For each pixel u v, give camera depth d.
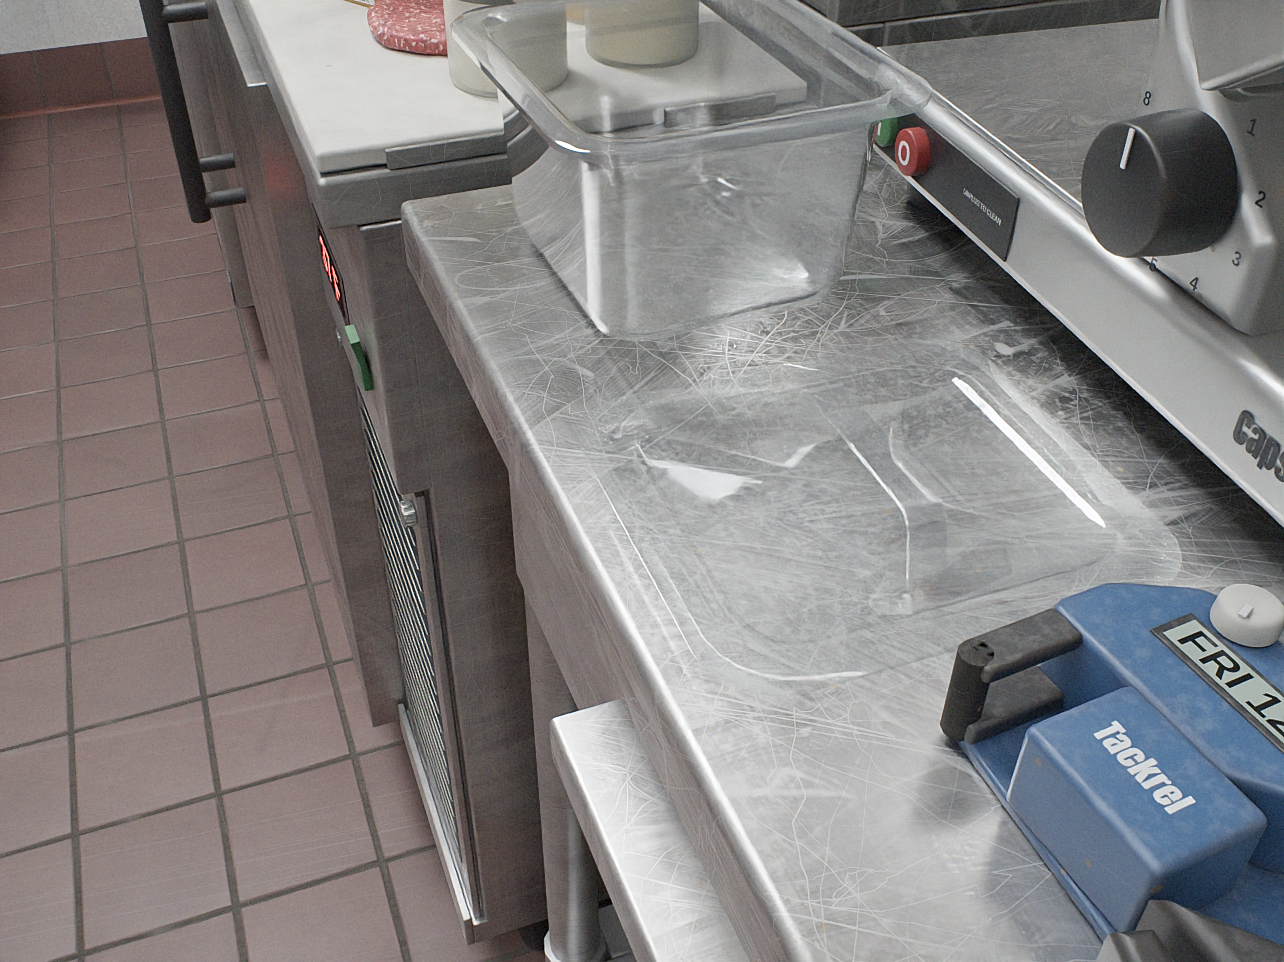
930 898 0.322
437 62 0.753
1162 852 0.291
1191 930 0.283
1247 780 0.309
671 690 0.377
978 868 0.329
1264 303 0.407
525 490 0.493
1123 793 0.304
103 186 2.683
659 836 0.459
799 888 0.324
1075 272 0.481
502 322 0.543
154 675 1.578
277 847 1.380
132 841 1.384
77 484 1.879
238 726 1.515
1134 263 0.455
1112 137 0.410
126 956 1.275
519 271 0.578
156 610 1.670
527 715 0.966
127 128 2.923
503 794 1.013
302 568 1.737
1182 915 0.285
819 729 0.366
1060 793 0.314
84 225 2.537
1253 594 0.347
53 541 1.777
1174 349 0.434
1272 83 0.372
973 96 0.567
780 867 0.329
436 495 0.804
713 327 0.541
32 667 1.587
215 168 1.413
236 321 2.249
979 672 0.339
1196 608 0.355
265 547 1.771
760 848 0.333
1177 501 0.450
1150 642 0.345
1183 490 0.455
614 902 0.459
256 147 0.935
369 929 1.303
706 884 0.443
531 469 0.473
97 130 2.914
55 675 1.577
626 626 0.400
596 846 0.467
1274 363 0.402
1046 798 0.321
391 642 1.244
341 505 1.121
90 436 1.974
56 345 2.185
